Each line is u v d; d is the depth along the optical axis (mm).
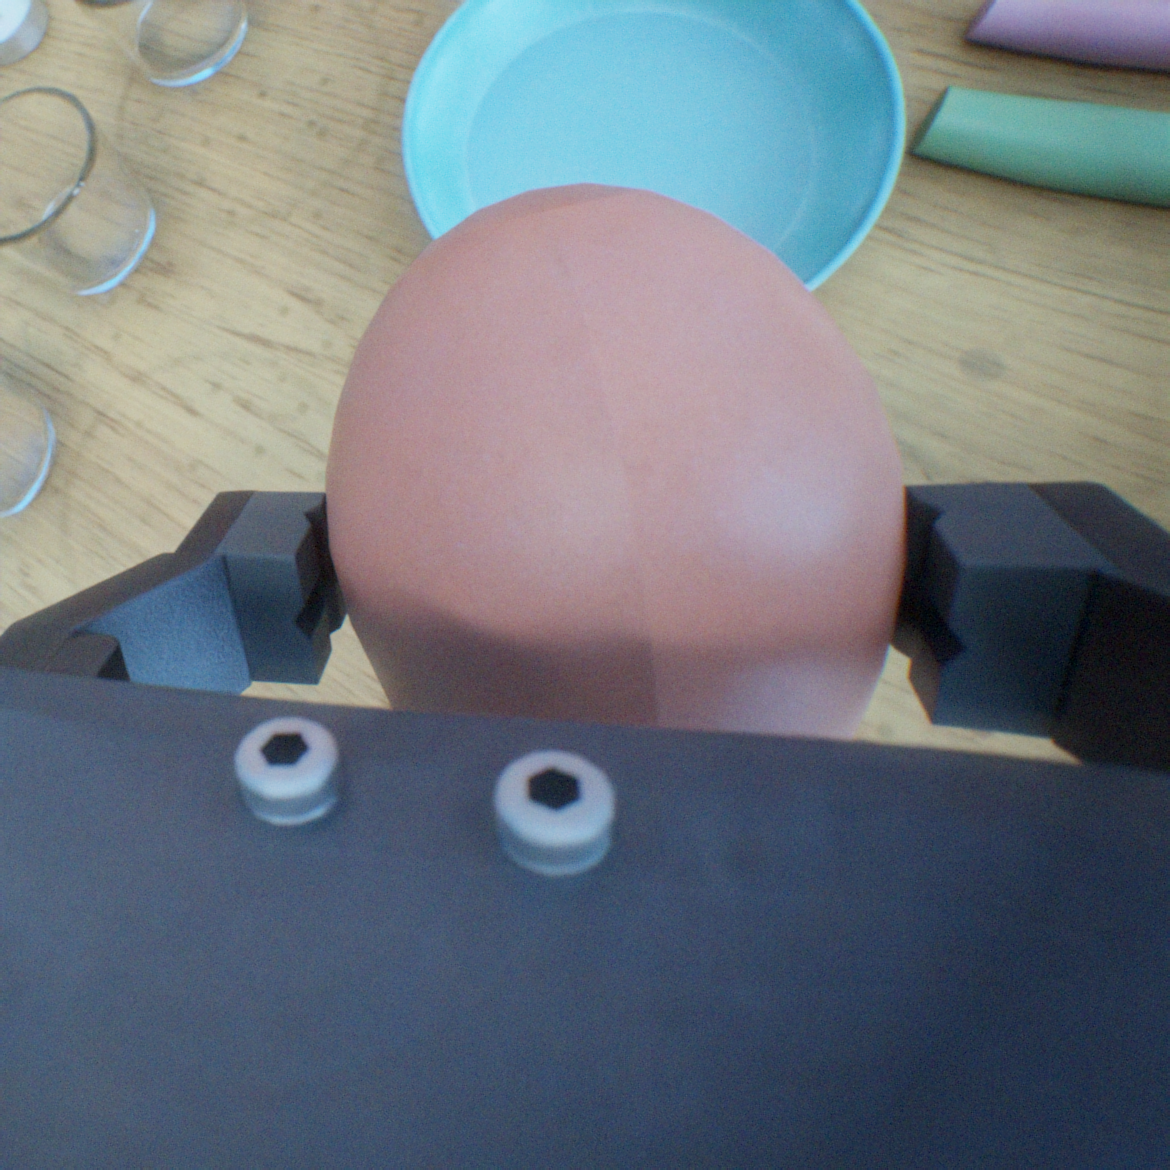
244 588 96
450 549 73
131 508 317
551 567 67
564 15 283
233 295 320
